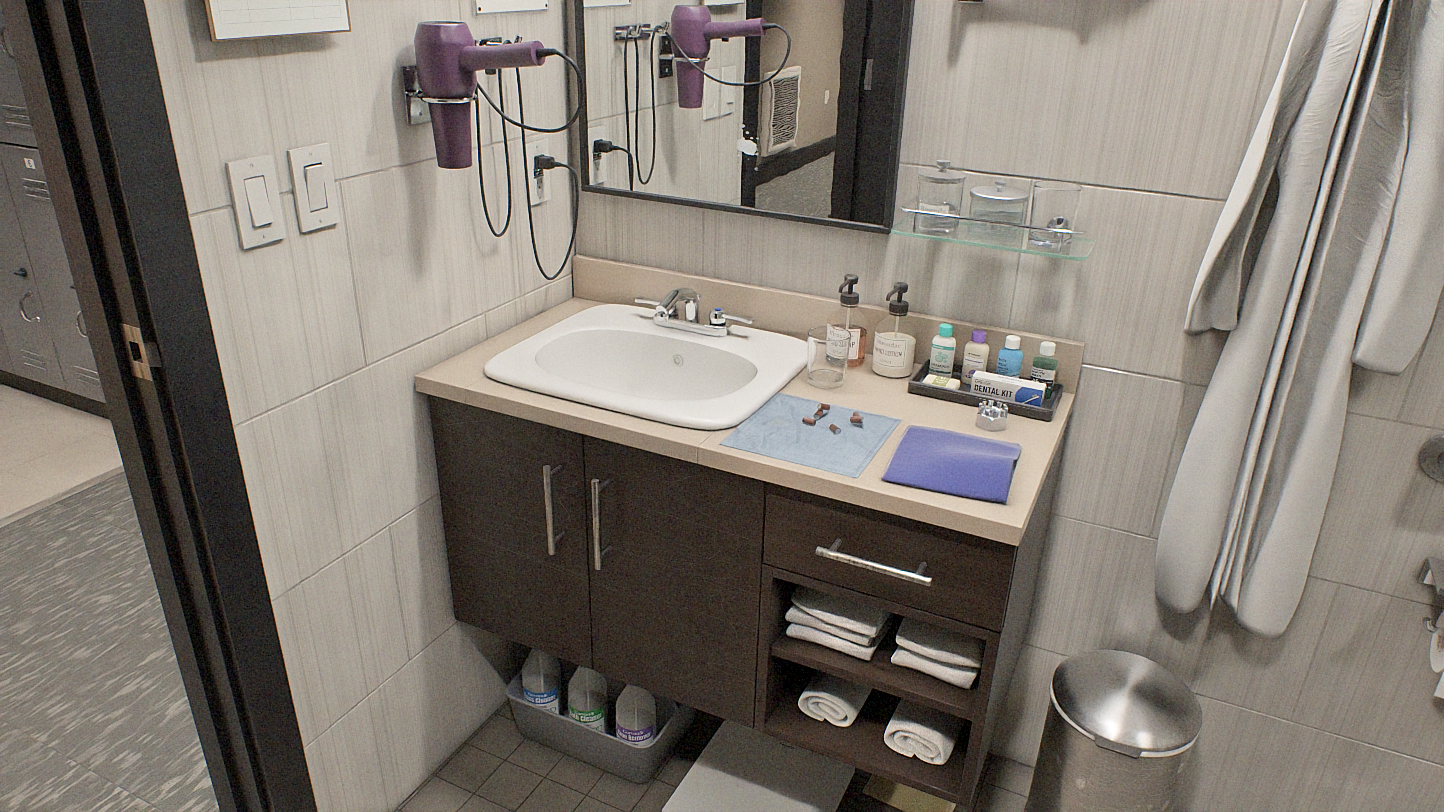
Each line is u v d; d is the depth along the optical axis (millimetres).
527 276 1896
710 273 1905
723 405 1538
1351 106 1261
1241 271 1434
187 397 1265
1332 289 1393
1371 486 1518
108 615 2382
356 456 1579
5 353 3406
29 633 2310
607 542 1632
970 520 1289
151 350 1217
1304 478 1463
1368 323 1362
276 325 1381
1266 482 1559
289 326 1402
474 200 1709
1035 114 1532
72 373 3255
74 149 1130
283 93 1311
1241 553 1550
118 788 1894
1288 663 1685
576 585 1705
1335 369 1393
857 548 1412
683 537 1552
